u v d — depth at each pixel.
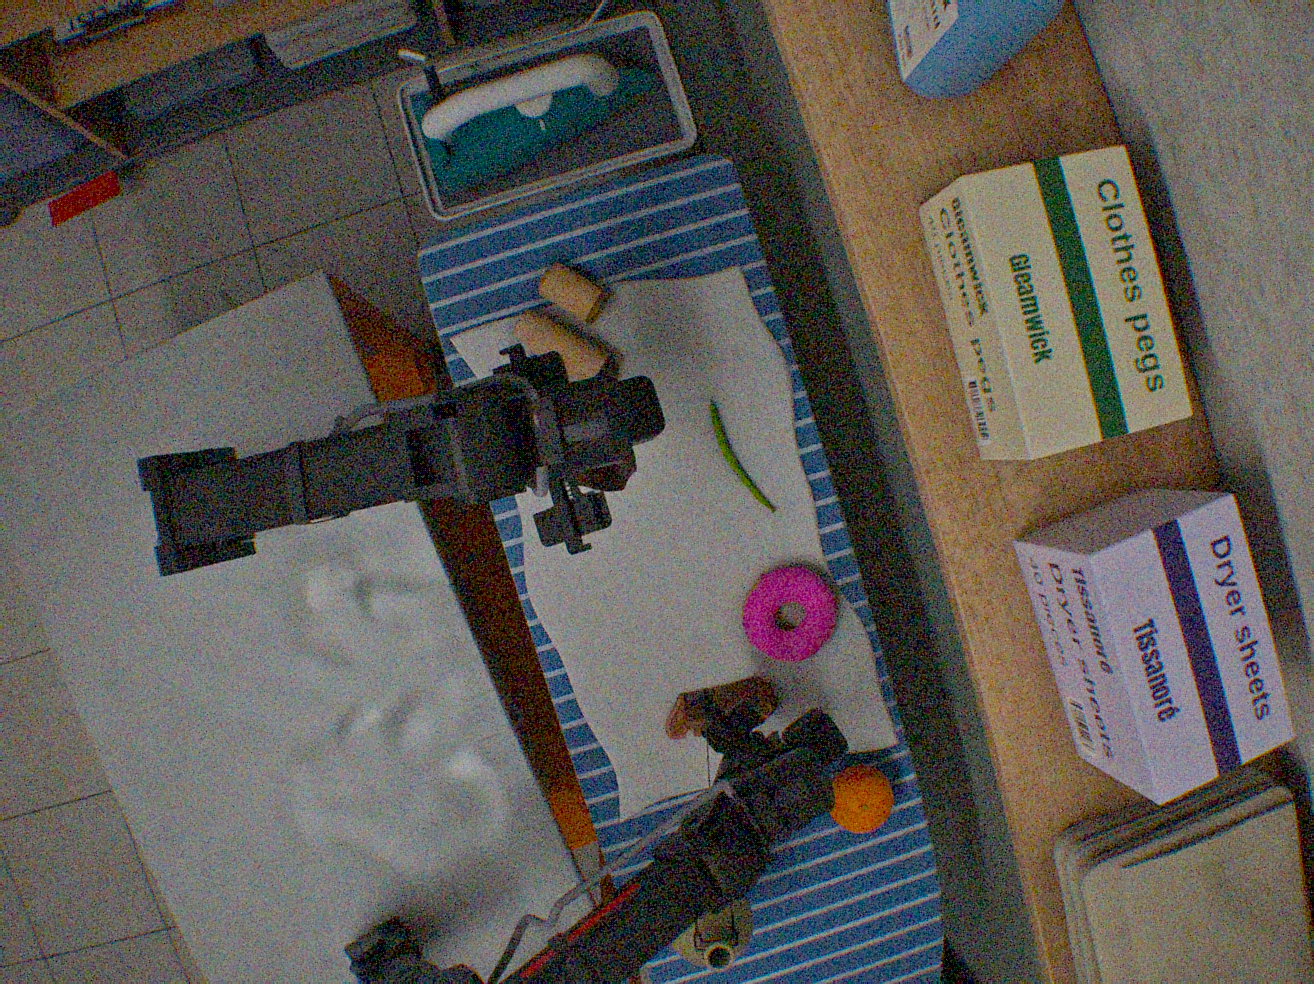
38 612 1.216
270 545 1.224
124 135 1.927
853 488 1.741
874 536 1.697
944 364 0.659
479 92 1.129
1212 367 0.645
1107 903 0.617
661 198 1.267
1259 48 0.497
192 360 1.215
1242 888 0.615
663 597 1.279
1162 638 0.557
